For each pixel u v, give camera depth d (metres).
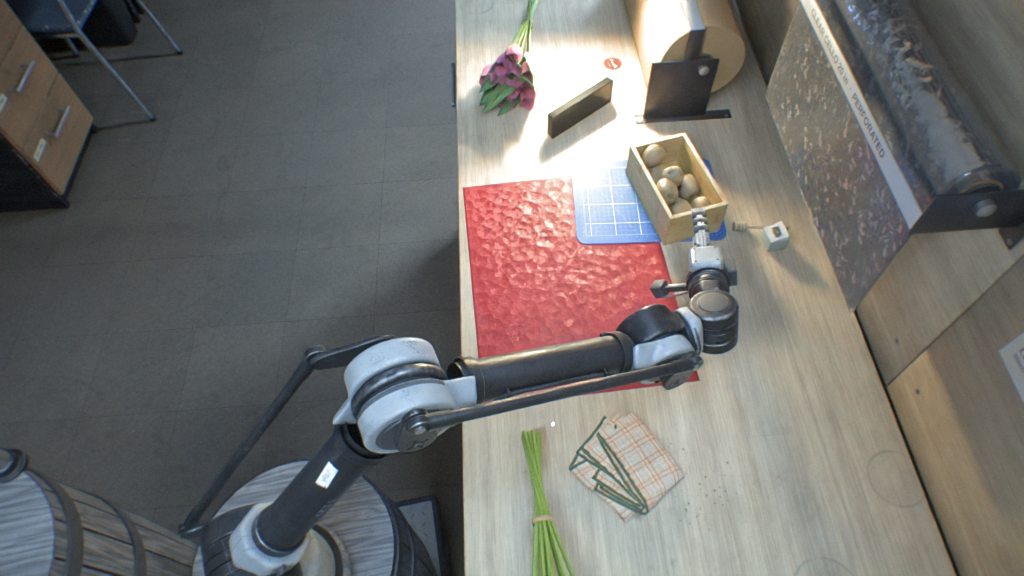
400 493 1.977
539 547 0.969
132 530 1.142
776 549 1.011
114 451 2.059
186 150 2.748
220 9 3.259
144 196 2.616
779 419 1.122
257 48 3.095
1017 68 0.810
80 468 2.031
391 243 2.476
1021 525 0.856
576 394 0.781
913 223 0.808
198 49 3.097
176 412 2.125
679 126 1.498
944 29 0.937
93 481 2.009
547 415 1.132
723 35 1.353
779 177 1.413
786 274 1.280
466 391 0.775
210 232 2.516
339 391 2.157
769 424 1.118
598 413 1.132
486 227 1.351
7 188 2.472
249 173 2.675
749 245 1.318
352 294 2.357
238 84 2.963
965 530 0.967
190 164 2.705
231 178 2.661
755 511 1.041
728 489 1.060
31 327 2.302
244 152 2.738
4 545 0.932
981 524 0.931
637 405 1.139
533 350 0.861
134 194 2.623
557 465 1.085
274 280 2.394
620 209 1.368
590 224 1.348
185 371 2.203
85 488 1.998
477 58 1.634
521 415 1.132
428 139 2.763
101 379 2.192
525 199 1.389
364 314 2.312
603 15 1.718
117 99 2.920
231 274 2.410
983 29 0.862
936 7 0.950
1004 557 0.891
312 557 1.051
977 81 0.879
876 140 0.876
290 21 3.201
